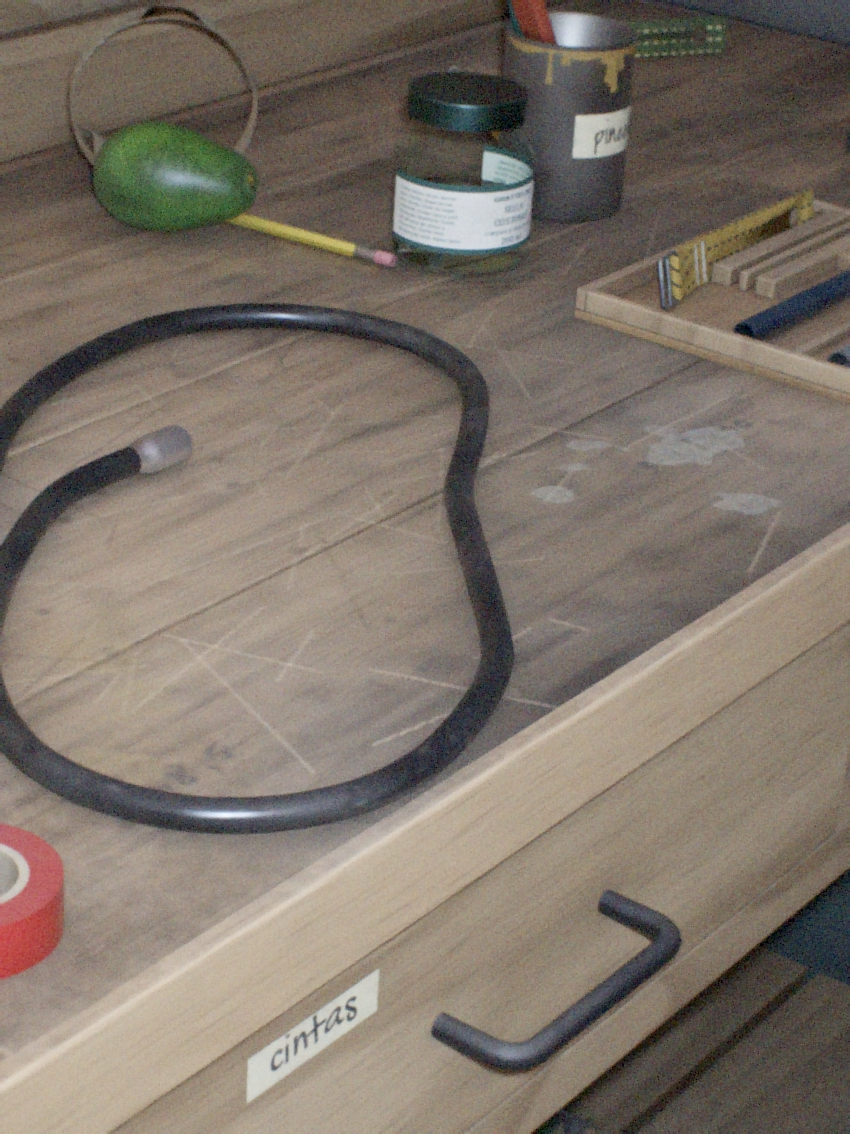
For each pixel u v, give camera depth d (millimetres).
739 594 1039
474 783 899
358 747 913
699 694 1021
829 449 1176
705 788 1083
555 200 1432
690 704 1017
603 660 981
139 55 1538
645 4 1897
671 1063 1961
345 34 1691
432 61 1723
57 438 1138
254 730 920
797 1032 2005
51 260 1339
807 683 1134
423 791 889
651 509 1106
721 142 1595
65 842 848
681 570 1055
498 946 977
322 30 1670
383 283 1336
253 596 1013
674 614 1019
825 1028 2012
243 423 1164
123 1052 776
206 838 855
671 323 1271
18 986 775
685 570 1055
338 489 1107
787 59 1781
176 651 969
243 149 1436
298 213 1427
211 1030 812
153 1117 823
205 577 1026
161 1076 797
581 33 1461
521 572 1044
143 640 979
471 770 904
